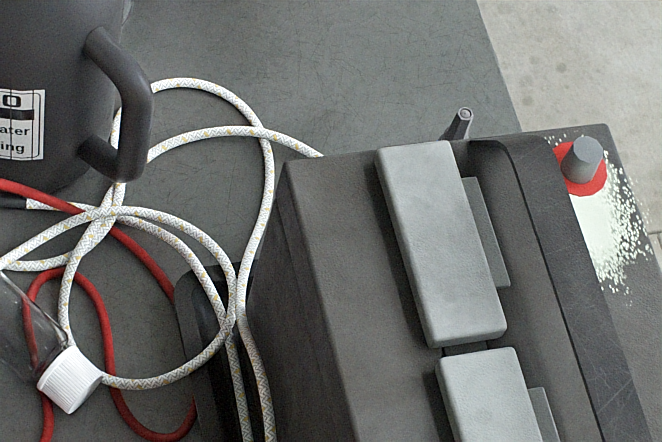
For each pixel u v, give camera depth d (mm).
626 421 684
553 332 748
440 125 1036
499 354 723
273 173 990
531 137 761
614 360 698
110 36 843
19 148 902
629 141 2113
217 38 1040
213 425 884
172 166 986
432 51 1065
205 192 981
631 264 775
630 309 762
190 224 942
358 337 730
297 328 784
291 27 1055
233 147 1001
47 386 871
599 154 779
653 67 2185
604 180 794
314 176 769
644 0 2245
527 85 2130
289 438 833
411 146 772
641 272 773
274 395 855
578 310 708
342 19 1065
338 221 759
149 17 1040
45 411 886
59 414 892
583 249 724
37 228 949
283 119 1017
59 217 955
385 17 1072
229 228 971
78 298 931
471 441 699
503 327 731
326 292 739
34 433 884
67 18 828
